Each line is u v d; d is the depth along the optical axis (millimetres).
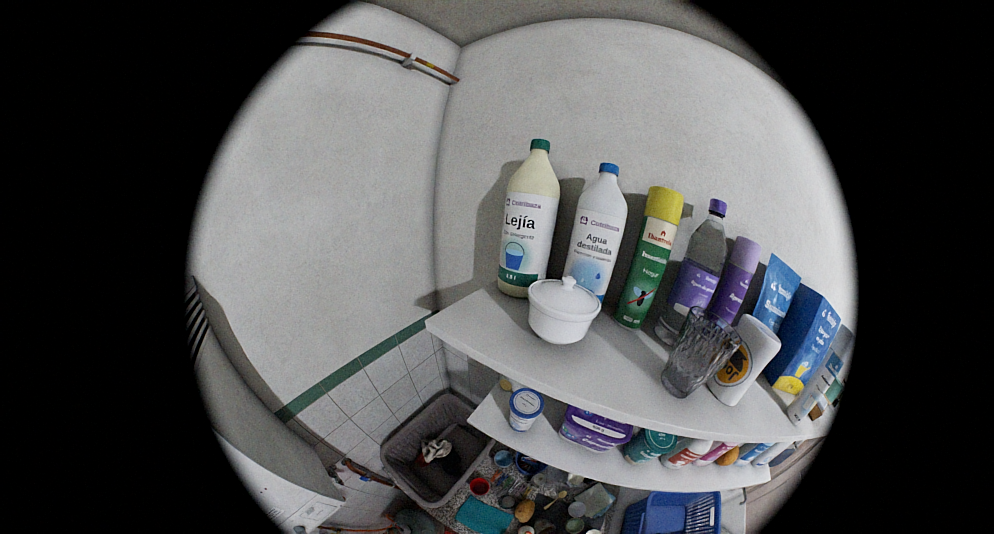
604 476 295
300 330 221
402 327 535
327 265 269
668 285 303
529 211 278
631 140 235
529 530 339
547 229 301
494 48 216
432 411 680
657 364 222
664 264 242
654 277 252
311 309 247
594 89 212
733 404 124
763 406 96
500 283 360
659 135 204
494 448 736
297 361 210
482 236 463
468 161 399
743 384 115
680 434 127
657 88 151
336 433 293
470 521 365
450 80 302
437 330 245
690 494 287
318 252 240
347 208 273
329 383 297
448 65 257
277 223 130
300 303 218
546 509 457
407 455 538
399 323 520
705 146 163
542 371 204
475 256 497
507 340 245
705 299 207
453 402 750
